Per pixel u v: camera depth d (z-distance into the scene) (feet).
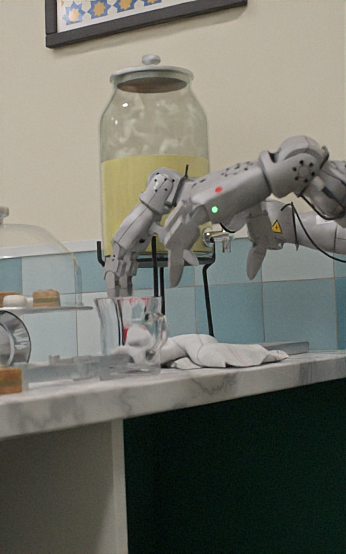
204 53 6.483
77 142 7.021
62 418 3.097
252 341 6.252
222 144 6.397
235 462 6.036
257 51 6.276
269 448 5.916
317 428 5.755
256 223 3.632
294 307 6.104
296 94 6.126
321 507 5.728
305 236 5.196
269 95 6.225
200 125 6.487
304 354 5.379
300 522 5.796
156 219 5.199
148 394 3.511
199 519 6.161
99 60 6.935
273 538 5.887
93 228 6.928
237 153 6.337
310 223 5.181
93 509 3.461
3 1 7.433
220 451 6.093
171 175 5.113
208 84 6.462
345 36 5.958
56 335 7.083
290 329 6.115
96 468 3.457
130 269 5.319
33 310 4.370
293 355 5.309
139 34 6.760
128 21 6.719
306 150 3.498
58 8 7.090
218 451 6.100
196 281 6.478
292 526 5.823
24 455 3.632
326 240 5.140
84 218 6.972
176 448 6.261
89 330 6.928
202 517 6.149
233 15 6.373
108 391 3.311
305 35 6.100
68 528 3.518
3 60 7.415
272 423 5.910
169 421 6.293
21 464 3.639
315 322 6.027
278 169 3.507
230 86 6.374
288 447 5.850
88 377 3.856
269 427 5.919
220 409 6.099
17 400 2.929
